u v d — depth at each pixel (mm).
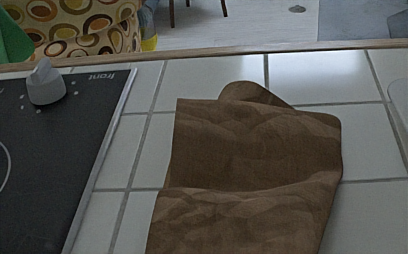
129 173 398
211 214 313
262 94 412
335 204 347
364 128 413
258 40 2637
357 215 336
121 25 1941
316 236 295
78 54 1760
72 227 347
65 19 1636
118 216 361
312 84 477
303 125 381
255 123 377
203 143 363
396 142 394
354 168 375
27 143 435
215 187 358
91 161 405
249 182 359
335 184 342
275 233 287
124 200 374
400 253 304
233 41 2656
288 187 329
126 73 519
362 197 349
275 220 296
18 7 1611
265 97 411
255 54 538
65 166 403
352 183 363
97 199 376
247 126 374
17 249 332
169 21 2958
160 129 442
